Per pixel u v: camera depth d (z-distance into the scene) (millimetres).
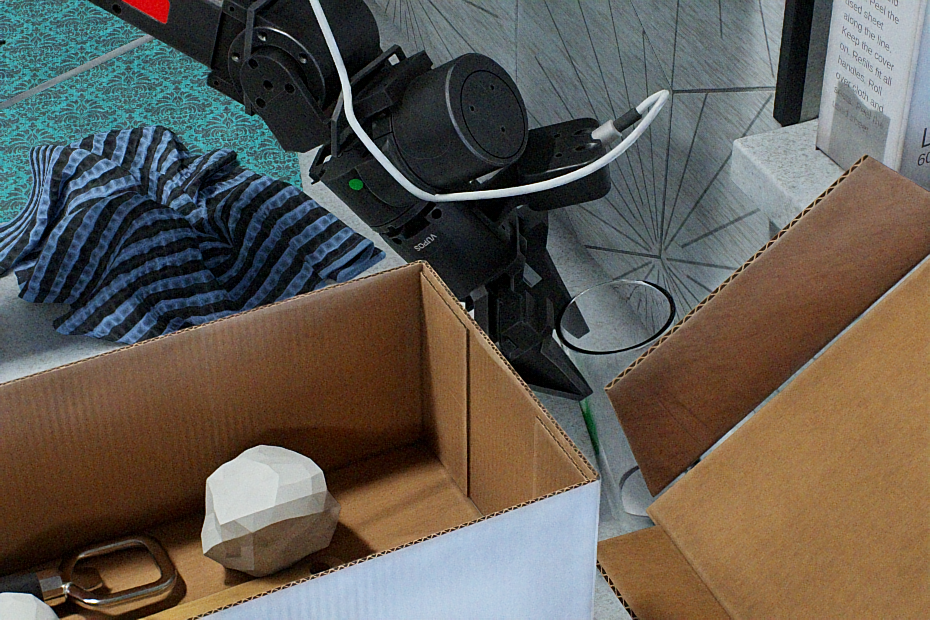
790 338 969
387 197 1043
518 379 723
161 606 760
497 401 747
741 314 949
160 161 1557
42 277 1436
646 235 1408
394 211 1056
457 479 811
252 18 1015
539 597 700
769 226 1235
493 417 756
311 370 786
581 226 1514
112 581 771
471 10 1610
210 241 1465
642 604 915
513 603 696
